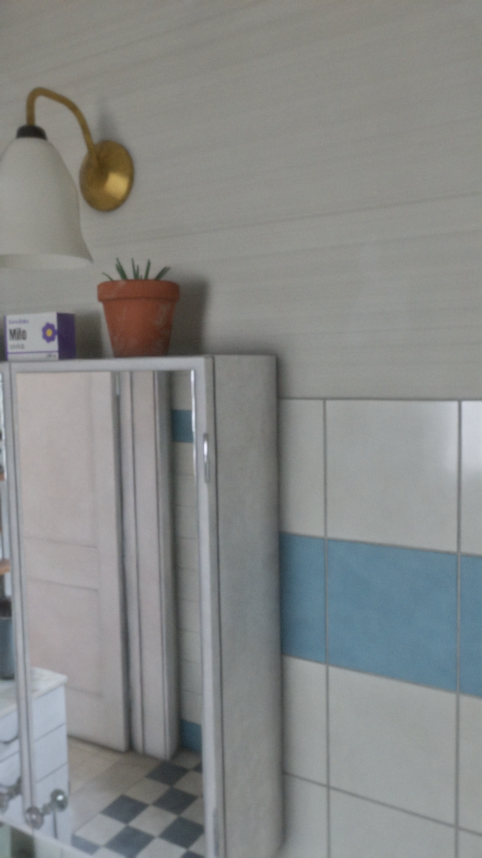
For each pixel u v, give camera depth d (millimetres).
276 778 854
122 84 908
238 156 830
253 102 814
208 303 870
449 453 729
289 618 845
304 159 788
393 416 757
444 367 728
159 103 881
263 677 819
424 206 724
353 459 785
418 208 728
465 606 735
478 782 744
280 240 812
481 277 702
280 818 866
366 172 753
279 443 832
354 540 794
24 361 854
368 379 772
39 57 978
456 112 700
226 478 737
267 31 797
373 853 815
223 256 853
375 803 808
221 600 736
